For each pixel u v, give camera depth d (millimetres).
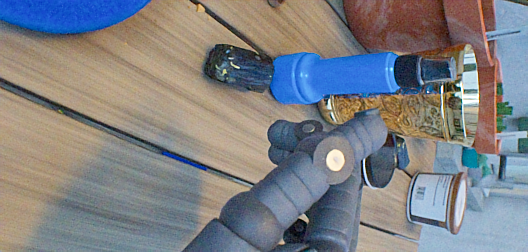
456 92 232
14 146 151
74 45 174
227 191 263
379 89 234
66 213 173
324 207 119
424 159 634
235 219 101
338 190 123
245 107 274
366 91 244
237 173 271
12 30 147
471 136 282
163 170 221
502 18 555
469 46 264
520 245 1746
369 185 373
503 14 544
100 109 188
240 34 271
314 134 151
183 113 231
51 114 166
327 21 358
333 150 111
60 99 170
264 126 291
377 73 227
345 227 111
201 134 243
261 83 256
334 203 118
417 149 597
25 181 156
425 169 643
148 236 213
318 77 262
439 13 293
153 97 214
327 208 117
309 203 109
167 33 219
